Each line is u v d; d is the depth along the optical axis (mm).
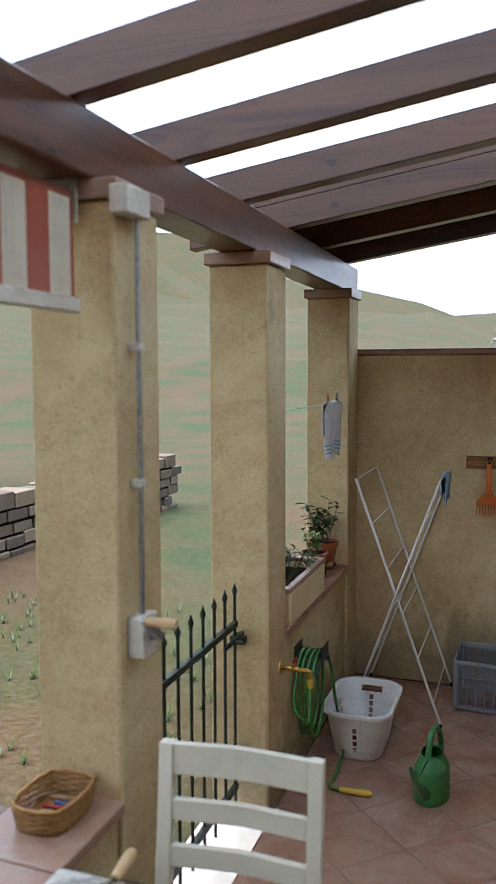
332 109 2283
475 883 2916
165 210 2365
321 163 2911
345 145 2878
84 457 2049
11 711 4424
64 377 2049
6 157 1782
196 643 5532
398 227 4022
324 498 4670
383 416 4770
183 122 2433
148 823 2239
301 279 4109
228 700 3328
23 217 1765
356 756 3844
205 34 1760
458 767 3774
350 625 4775
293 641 3658
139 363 2054
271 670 3298
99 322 2004
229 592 3287
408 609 4814
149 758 2235
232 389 3211
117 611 2055
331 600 4356
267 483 3198
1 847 1882
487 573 4645
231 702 3324
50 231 1865
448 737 4085
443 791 3441
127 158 2122
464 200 3909
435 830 3254
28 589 6932
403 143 2811
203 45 1764
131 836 2143
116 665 2067
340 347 4568
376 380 4766
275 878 1884
